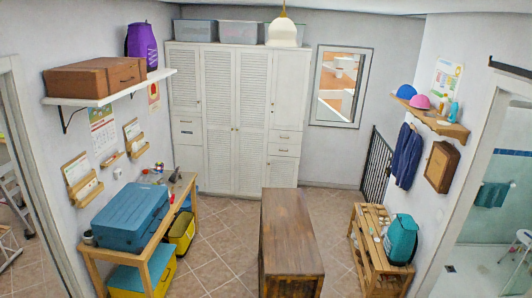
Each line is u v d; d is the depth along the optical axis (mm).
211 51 3034
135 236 1773
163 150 3288
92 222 1787
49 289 2283
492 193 2678
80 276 1887
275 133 3324
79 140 1850
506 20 1344
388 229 2315
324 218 3497
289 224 2101
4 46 1199
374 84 3518
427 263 1991
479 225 2969
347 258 2892
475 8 1451
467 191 1686
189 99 3274
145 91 2739
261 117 3265
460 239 3068
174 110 3342
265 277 1681
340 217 3527
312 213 3581
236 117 3295
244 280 2593
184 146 3523
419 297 2095
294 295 1818
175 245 2546
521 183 2712
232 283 2554
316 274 1685
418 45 3273
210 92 3223
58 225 1666
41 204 1576
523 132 2498
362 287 2488
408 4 1774
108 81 1539
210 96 3231
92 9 1831
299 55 2947
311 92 3643
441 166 1861
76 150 1827
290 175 3535
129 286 2094
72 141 1781
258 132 3341
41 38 1432
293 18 3314
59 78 1574
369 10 2776
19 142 1402
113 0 2055
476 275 2632
